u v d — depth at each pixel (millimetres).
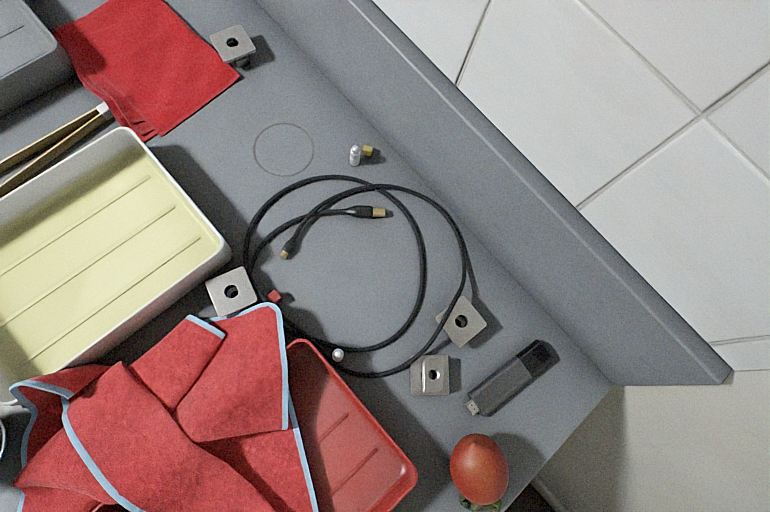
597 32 294
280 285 530
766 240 296
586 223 420
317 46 571
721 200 302
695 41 253
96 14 588
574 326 527
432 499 490
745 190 286
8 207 484
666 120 296
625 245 401
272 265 535
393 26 452
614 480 829
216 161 561
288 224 545
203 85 581
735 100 256
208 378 465
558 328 558
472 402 512
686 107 281
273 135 579
